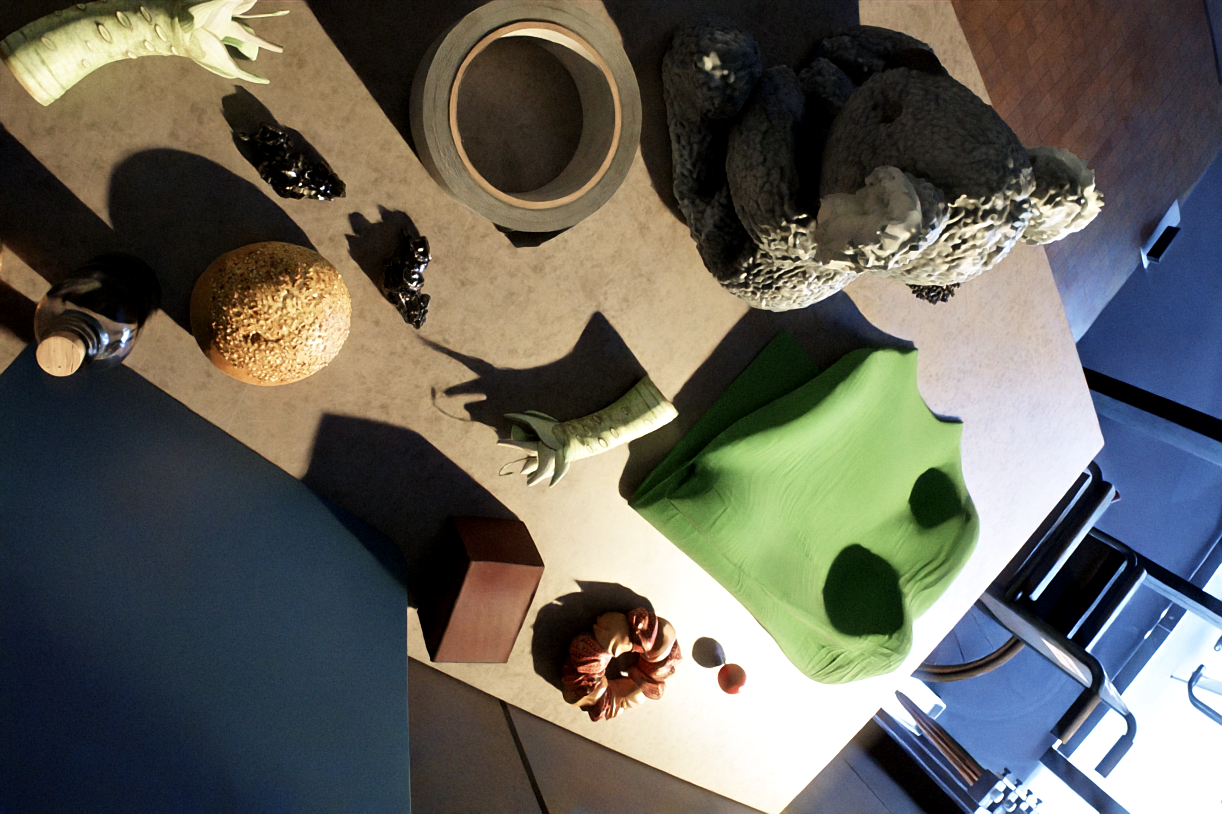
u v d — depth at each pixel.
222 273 0.298
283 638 0.286
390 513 0.404
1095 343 2.334
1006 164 0.267
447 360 0.386
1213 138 2.278
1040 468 0.718
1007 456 0.678
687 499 0.467
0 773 0.153
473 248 0.370
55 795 0.165
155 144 0.288
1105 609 1.445
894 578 0.602
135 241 0.298
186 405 0.333
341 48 0.308
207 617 0.260
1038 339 0.631
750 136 0.356
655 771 0.607
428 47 0.325
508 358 0.402
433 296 0.370
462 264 0.371
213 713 0.233
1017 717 3.296
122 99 0.275
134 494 0.269
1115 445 2.688
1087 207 0.295
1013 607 1.202
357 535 0.382
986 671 1.605
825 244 0.282
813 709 0.687
